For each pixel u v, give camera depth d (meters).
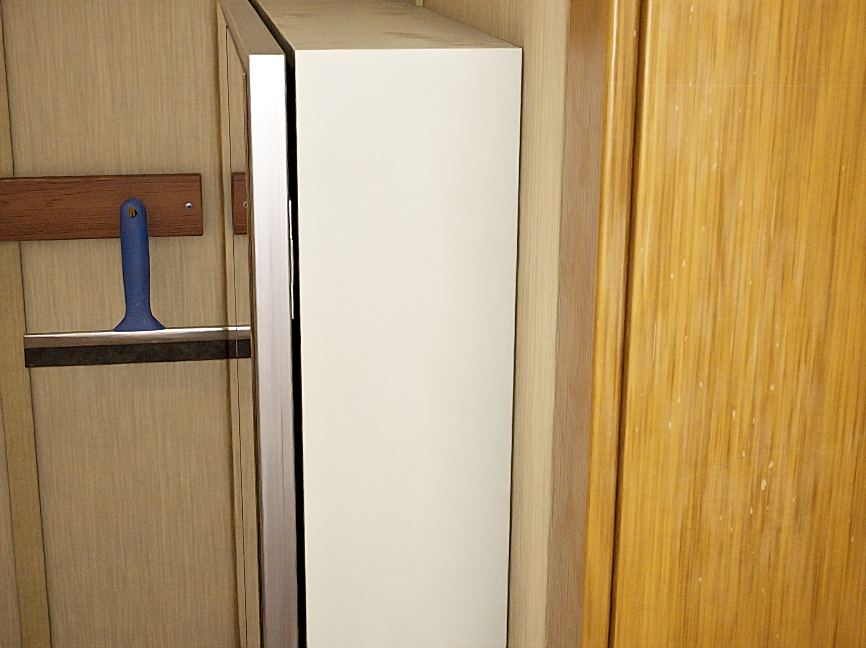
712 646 0.560
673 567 0.547
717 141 0.499
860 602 0.566
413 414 0.703
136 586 1.697
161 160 1.556
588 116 0.516
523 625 0.713
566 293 0.557
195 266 1.597
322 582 0.721
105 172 1.549
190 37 1.523
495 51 0.658
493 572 0.737
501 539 0.732
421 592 0.733
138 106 1.535
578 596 0.558
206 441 1.659
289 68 1.107
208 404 1.647
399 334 0.690
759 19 0.489
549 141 0.621
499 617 0.745
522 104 0.669
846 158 0.510
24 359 1.587
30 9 1.487
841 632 0.569
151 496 1.667
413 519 0.720
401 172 0.667
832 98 0.502
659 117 0.493
